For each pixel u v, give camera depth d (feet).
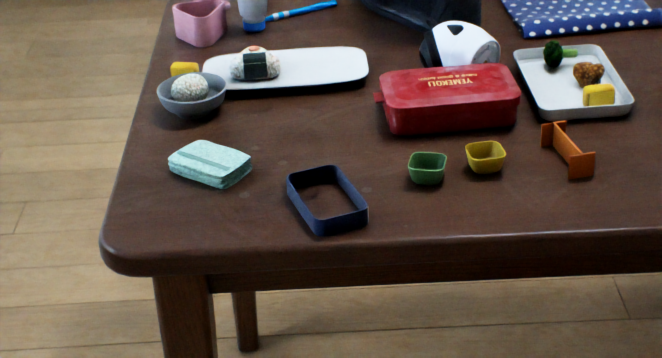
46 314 8.362
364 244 4.416
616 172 4.779
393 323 8.046
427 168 4.843
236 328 7.766
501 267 4.775
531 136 5.090
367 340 7.896
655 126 5.112
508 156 4.943
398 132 5.126
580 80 5.439
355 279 4.795
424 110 5.062
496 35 6.092
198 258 4.428
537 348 7.735
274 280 4.792
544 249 4.429
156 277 4.662
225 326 8.116
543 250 4.431
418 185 4.767
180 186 4.862
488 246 4.419
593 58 5.729
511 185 4.729
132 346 7.978
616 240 4.413
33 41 12.892
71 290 8.609
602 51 5.656
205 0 6.282
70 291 8.598
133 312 8.322
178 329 4.789
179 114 5.348
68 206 9.688
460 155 4.973
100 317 8.292
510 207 4.580
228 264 4.443
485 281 8.433
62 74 12.066
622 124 5.144
